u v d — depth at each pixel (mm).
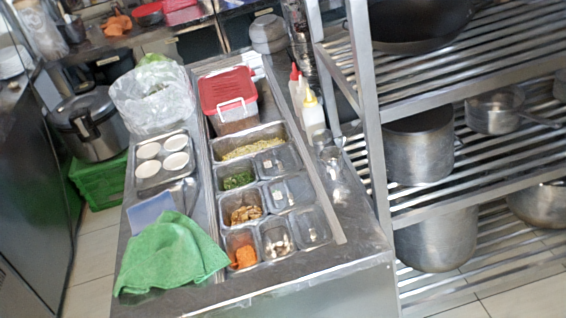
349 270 1190
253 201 1627
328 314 1290
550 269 1981
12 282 1963
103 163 2825
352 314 1313
